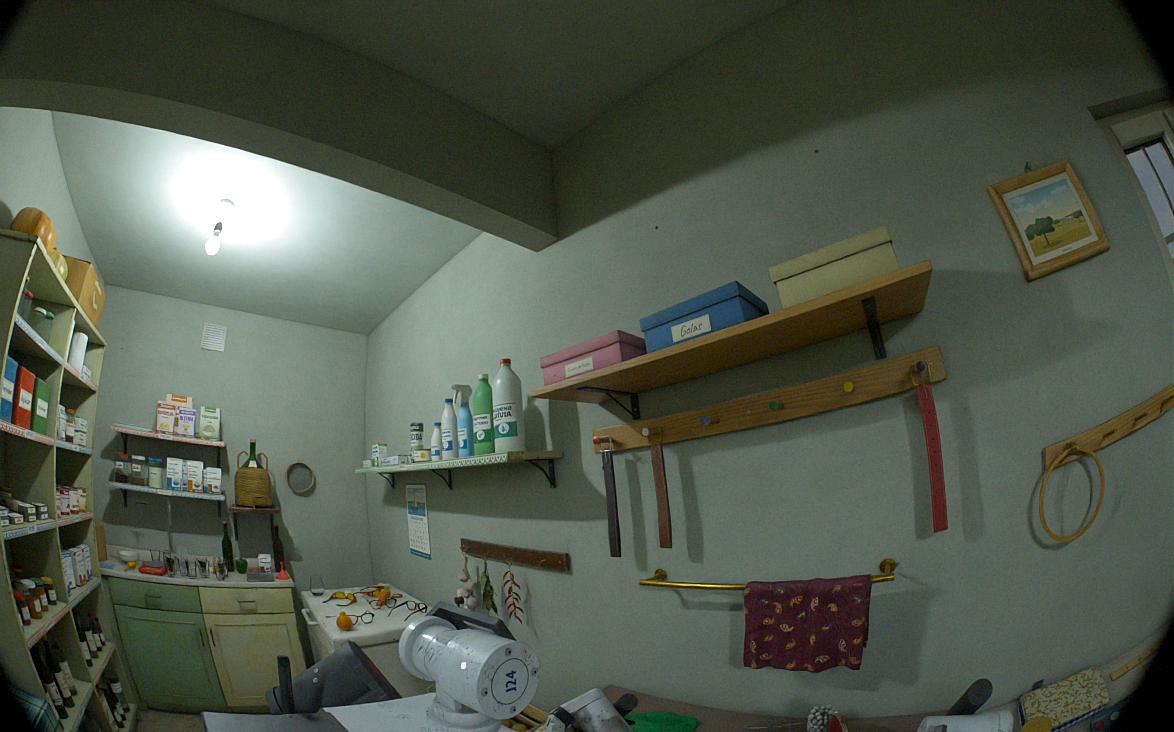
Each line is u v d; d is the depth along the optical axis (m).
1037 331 0.411
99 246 1.050
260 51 0.674
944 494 0.490
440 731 0.208
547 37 1.018
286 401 2.286
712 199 1.003
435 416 1.884
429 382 1.978
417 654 0.255
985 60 0.422
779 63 0.871
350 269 1.952
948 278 0.569
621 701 0.529
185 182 1.016
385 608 1.537
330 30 0.814
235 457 1.919
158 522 1.380
